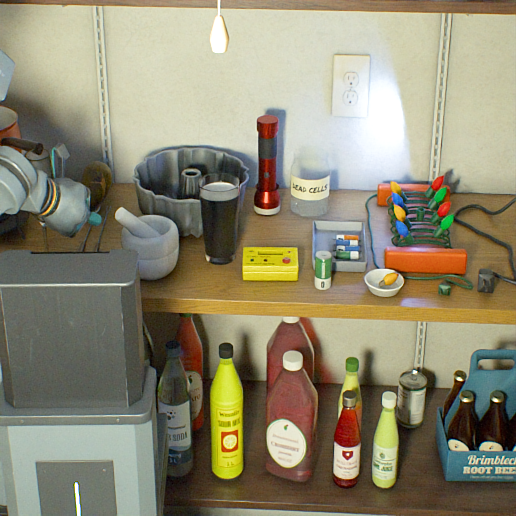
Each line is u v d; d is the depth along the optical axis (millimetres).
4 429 1431
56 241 2056
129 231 1879
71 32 2177
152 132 2263
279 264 1912
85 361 1397
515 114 2197
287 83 2197
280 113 2227
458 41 2137
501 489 2167
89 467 1452
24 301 1355
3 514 1657
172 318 2464
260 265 1909
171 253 1901
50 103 2248
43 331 1375
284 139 2252
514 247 2044
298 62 2176
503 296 1876
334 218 2153
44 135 2282
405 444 2296
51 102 2247
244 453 2266
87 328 1375
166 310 1875
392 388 2481
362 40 2148
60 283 1346
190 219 2021
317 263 1876
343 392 2103
